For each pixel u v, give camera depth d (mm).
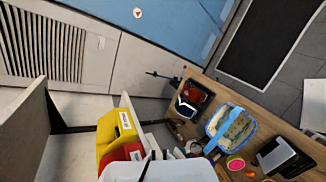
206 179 137
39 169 290
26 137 213
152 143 633
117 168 155
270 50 902
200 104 601
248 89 1049
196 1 793
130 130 326
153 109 1000
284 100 798
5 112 162
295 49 747
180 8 761
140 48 797
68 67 599
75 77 651
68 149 399
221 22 1071
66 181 305
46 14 420
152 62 924
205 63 1317
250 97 1027
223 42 1312
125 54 761
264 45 944
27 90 229
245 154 398
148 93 1103
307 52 682
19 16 372
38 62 499
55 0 412
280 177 293
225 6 978
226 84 1247
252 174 354
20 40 405
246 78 1070
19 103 191
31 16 394
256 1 998
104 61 707
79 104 650
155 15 699
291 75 768
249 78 1047
